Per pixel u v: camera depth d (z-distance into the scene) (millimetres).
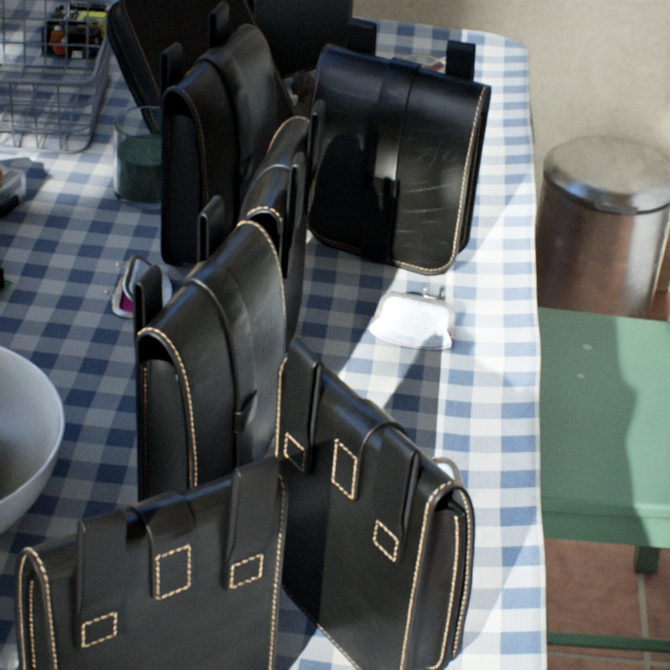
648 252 2636
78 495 1261
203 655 1016
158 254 1582
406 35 2092
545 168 2642
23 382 1252
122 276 1534
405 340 1478
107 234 1608
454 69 1499
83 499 1258
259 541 971
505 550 1238
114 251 1581
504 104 1934
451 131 1486
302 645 1140
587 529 1799
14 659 1103
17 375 1256
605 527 1795
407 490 983
